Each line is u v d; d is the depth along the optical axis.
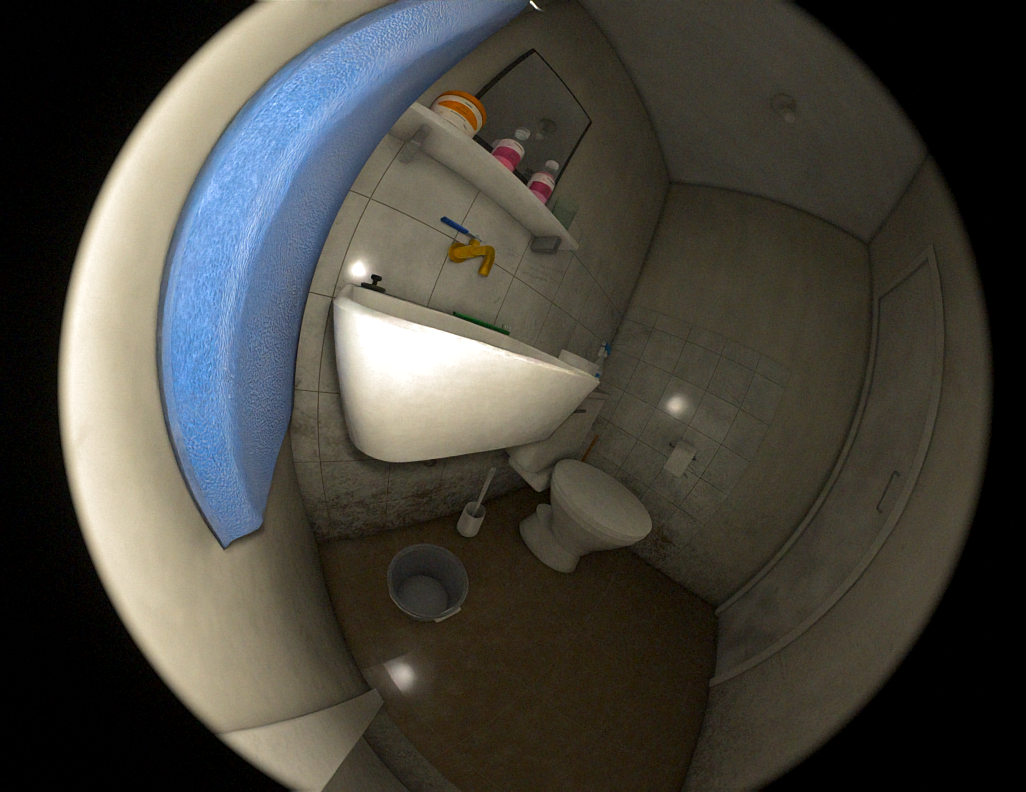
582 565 0.796
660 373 1.010
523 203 0.376
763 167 0.344
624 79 0.299
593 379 0.327
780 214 0.467
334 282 0.274
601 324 1.011
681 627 0.453
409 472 0.589
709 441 0.810
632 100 0.398
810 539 0.265
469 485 0.843
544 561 0.762
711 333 0.839
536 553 0.790
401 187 0.266
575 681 0.267
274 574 0.076
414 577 0.496
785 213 0.439
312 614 0.114
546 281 0.638
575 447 0.967
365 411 0.133
